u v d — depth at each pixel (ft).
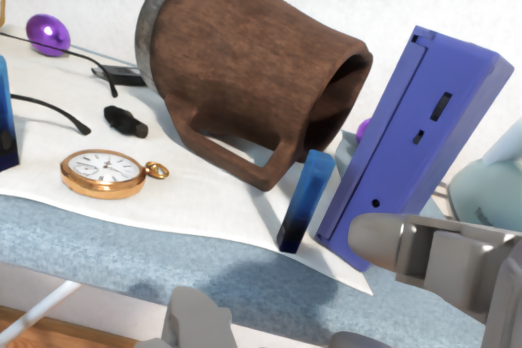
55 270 0.585
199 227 0.685
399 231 0.423
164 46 0.883
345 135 1.552
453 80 0.513
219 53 0.834
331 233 0.727
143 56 0.953
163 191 0.760
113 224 0.630
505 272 0.217
